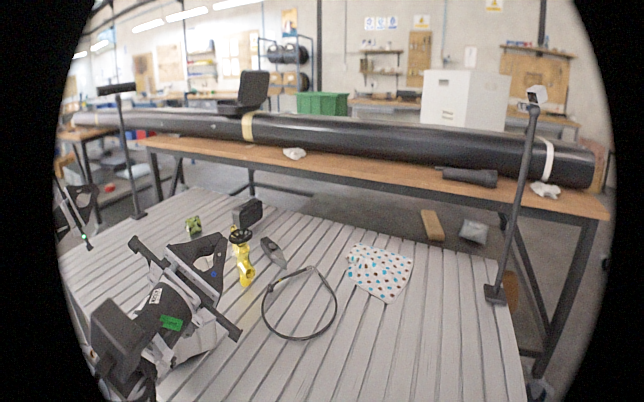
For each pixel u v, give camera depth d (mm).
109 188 2528
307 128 1323
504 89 1321
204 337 518
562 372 1221
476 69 4440
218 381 485
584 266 873
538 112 530
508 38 4097
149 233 954
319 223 1056
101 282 693
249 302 677
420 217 2163
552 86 3982
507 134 1073
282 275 775
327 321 630
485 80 1265
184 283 286
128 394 192
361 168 1150
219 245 351
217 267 330
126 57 7977
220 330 594
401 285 740
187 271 296
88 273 719
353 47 5171
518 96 4257
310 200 2431
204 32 6447
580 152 900
